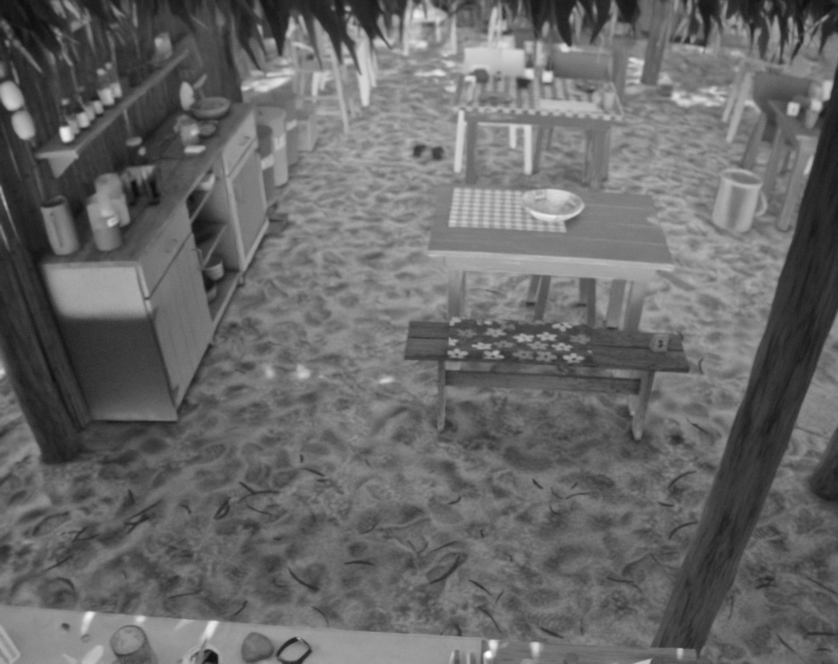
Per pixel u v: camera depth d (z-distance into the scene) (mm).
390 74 7458
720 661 2892
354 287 4573
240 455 3593
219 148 3861
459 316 3742
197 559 3170
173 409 3669
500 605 3049
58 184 3176
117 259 3062
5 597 3011
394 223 5139
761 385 1385
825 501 3432
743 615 3033
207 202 4174
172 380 3573
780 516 3402
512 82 5090
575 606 3053
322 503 3394
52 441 3406
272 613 3006
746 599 3086
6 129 2729
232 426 3721
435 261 4796
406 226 5114
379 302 4474
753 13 1349
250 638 1699
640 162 6003
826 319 1249
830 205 1104
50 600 3008
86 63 3249
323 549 3222
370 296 4515
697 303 4560
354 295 4518
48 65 1443
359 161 5879
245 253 4544
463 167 5812
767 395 1386
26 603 2994
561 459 3605
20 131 2681
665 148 6250
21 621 1759
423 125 6426
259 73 7553
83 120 3032
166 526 3288
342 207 5305
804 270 1198
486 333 3492
